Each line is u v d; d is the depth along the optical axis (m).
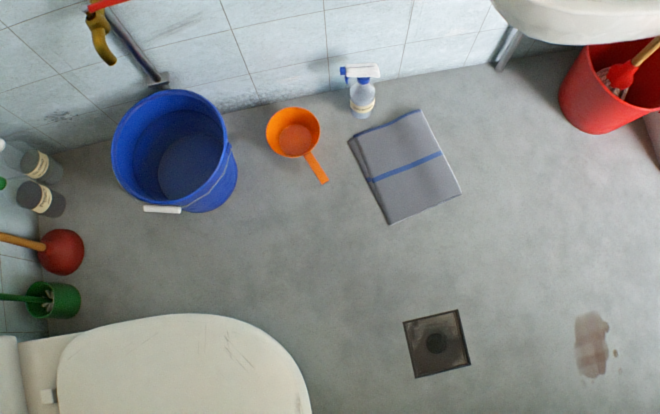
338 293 1.227
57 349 0.813
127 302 1.226
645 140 1.312
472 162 1.302
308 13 0.974
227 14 0.917
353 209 1.276
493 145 1.312
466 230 1.259
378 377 1.178
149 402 0.746
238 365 0.761
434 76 1.362
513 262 1.238
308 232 1.264
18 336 1.068
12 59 0.854
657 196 1.273
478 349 1.189
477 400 1.160
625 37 0.584
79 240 1.246
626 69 1.102
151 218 1.277
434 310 1.214
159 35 0.927
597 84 1.090
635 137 1.315
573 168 1.295
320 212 1.275
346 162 1.306
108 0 0.702
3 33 0.771
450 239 1.255
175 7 0.856
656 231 1.250
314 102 1.347
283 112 1.279
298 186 1.292
